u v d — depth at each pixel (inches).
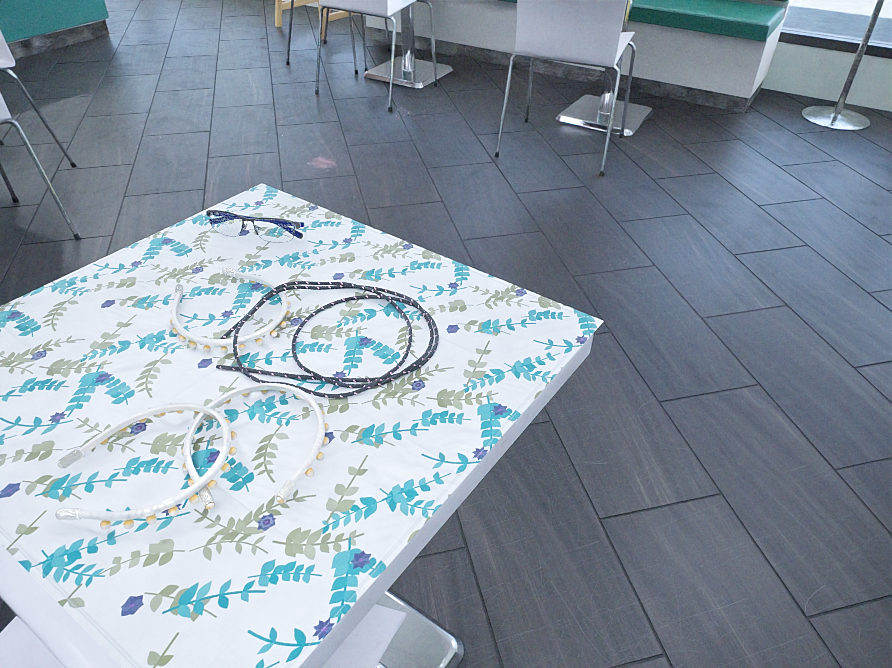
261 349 28.27
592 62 102.25
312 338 28.89
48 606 19.25
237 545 20.87
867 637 49.60
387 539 21.12
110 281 32.04
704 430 65.74
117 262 33.34
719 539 56.02
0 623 49.45
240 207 37.98
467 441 24.39
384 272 32.99
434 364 27.68
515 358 28.05
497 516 57.49
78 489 22.45
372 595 20.51
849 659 48.30
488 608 50.94
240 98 135.82
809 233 96.33
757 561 54.45
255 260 33.67
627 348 75.43
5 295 81.60
